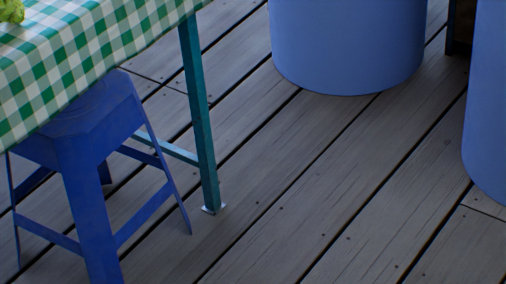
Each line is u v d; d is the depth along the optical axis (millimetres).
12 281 2053
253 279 1998
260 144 2355
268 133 2388
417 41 2485
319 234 2092
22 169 2337
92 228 1840
